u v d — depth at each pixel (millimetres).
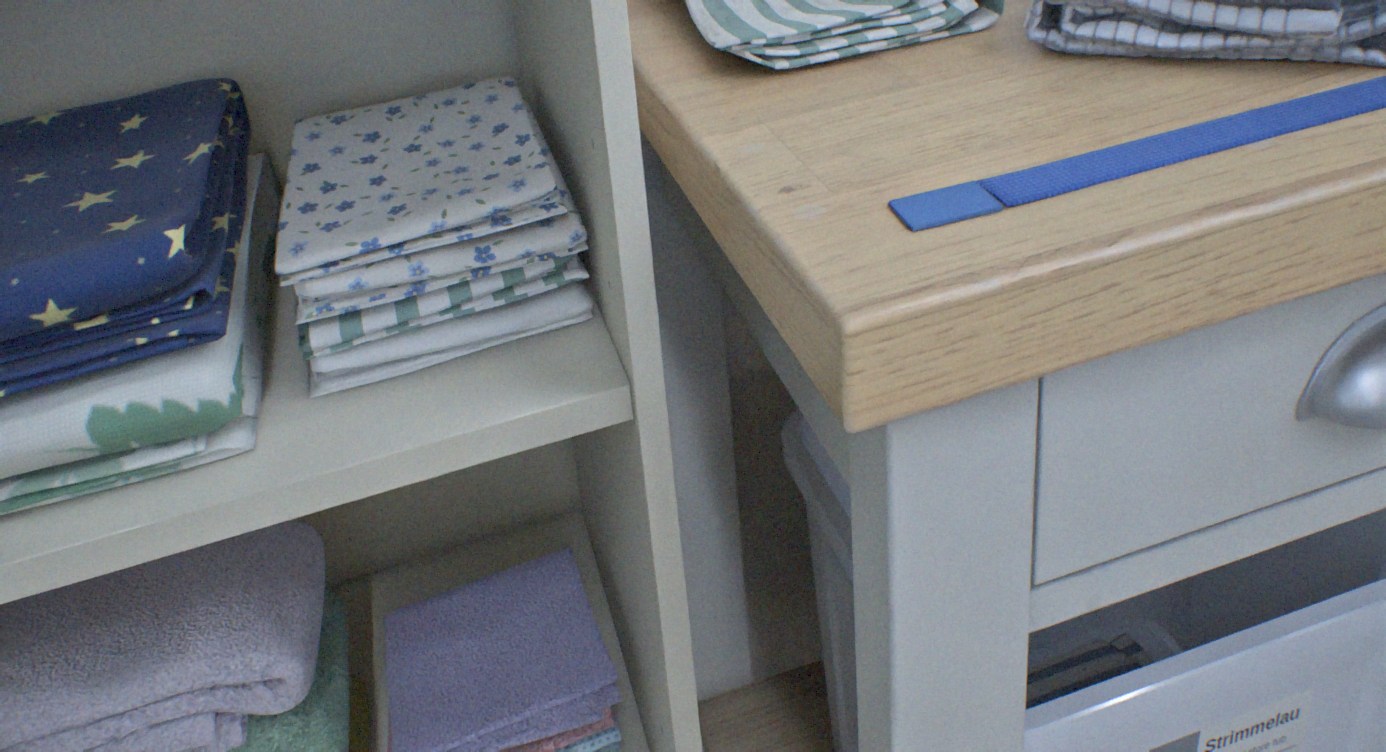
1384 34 515
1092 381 466
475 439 571
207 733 682
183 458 569
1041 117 515
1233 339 480
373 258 596
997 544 478
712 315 974
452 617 838
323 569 809
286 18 844
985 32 630
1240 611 981
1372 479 538
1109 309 412
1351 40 517
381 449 564
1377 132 456
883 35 618
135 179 651
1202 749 732
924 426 445
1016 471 467
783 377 662
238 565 755
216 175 666
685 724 664
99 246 538
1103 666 1060
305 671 704
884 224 443
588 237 657
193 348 571
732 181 500
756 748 1060
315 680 763
